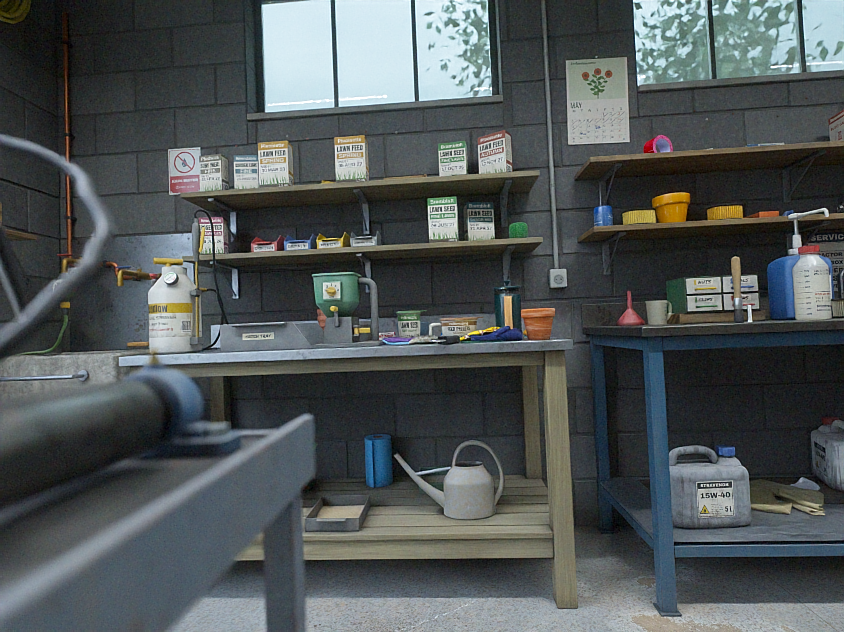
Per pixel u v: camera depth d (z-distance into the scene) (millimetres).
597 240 2116
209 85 2301
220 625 1508
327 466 2213
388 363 1588
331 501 1822
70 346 2317
